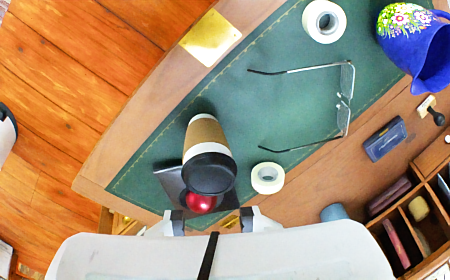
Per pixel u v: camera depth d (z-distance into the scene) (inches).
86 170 15.37
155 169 15.50
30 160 48.52
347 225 6.01
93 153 14.61
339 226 6.01
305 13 11.22
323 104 15.28
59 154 49.40
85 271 4.18
